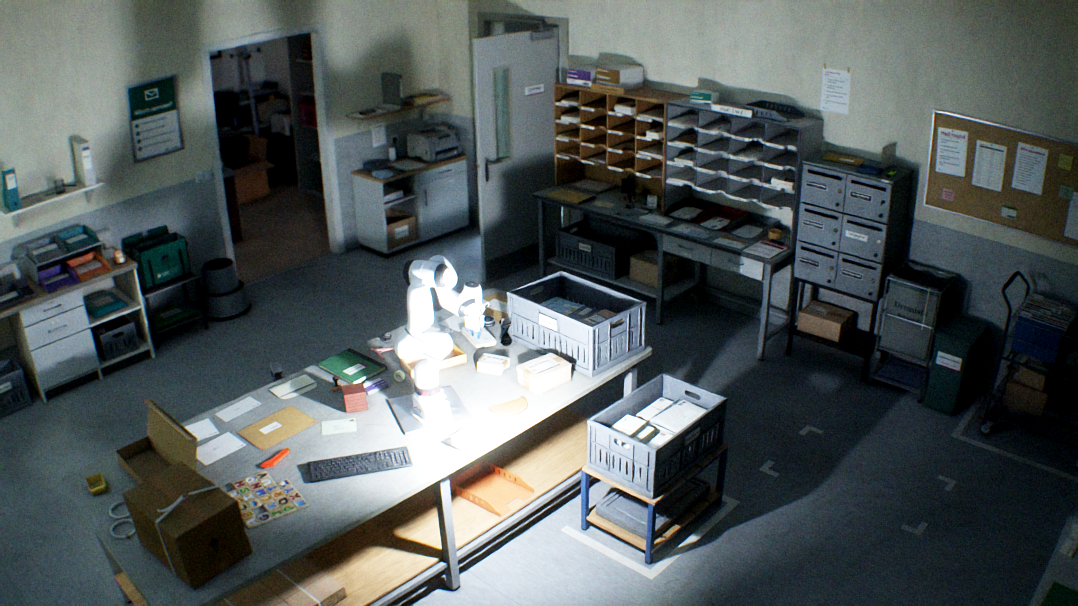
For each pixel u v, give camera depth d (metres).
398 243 7.821
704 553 4.154
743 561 4.083
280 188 9.850
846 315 5.848
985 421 4.936
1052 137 4.538
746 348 6.124
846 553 4.081
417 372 3.848
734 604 3.806
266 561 2.986
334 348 6.193
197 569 2.806
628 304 4.459
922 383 5.306
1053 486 4.406
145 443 3.600
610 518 4.258
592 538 4.290
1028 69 4.520
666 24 6.246
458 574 3.909
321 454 3.643
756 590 3.885
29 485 4.487
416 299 3.689
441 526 3.768
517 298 4.466
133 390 5.594
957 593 3.718
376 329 6.470
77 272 5.512
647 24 6.361
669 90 6.438
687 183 6.182
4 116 5.098
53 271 5.494
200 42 6.187
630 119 6.685
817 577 3.936
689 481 4.500
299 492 3.388
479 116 6.626
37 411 5.274
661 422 4.205
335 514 3.265
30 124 5.285
